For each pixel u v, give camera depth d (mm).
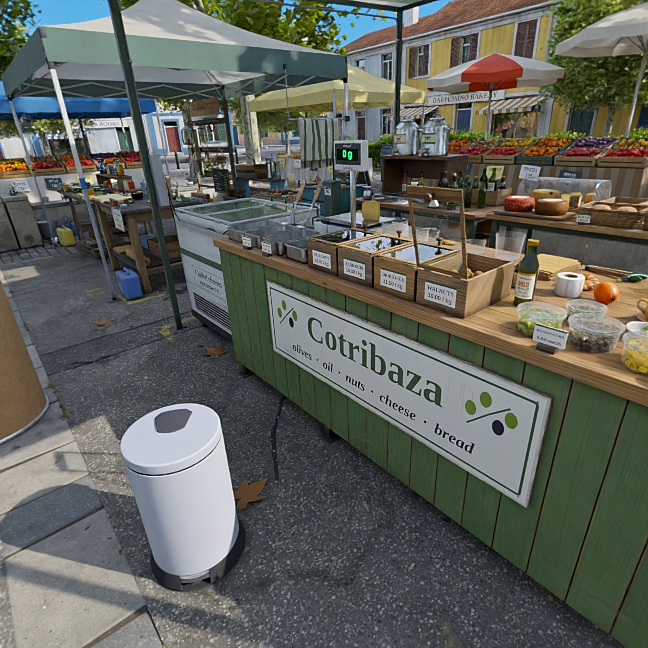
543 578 1238
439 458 1431
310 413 2046
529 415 1097
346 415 1802
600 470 1006
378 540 1520
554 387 1034
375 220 2002
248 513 1651
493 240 2980
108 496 1758
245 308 2260
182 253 3042
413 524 1576
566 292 1310
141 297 3925
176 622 1290
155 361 2808
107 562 1486
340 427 1869
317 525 1588
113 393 2473
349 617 1284
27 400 2192
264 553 1491
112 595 1377
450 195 1042
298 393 2081
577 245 3770
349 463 1878
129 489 1788
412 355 1366
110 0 2383
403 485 1750
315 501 1692
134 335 3194
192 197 7310
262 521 1614
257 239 2003
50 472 1901
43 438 2125
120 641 1249
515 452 1166
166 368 2717
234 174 6542
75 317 3569
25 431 2182
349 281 1538
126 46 2508
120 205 3836
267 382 2325
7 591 1401
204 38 4116
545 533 1185
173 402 2364
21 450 2048
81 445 2060
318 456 1926
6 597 1382
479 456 1273
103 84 5842
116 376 2650
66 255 5544
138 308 3702
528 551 1251
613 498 1002
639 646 1065
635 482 952
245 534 1565
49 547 1550
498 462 1223
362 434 1750
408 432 1497
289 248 1813
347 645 1214
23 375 2169
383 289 1419
